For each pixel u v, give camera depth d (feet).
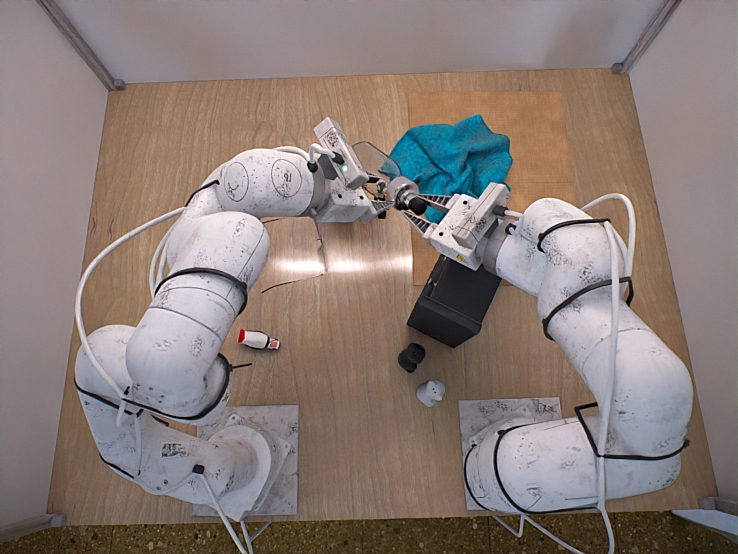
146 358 1.405
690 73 3.027
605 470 1.456
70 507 2.928
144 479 2.102
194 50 3.482
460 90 3.730
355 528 5.075
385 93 3.733
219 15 3.188
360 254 3.361
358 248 3.374
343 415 3.057
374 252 3.364
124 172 3.576
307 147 3.609
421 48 3.525
